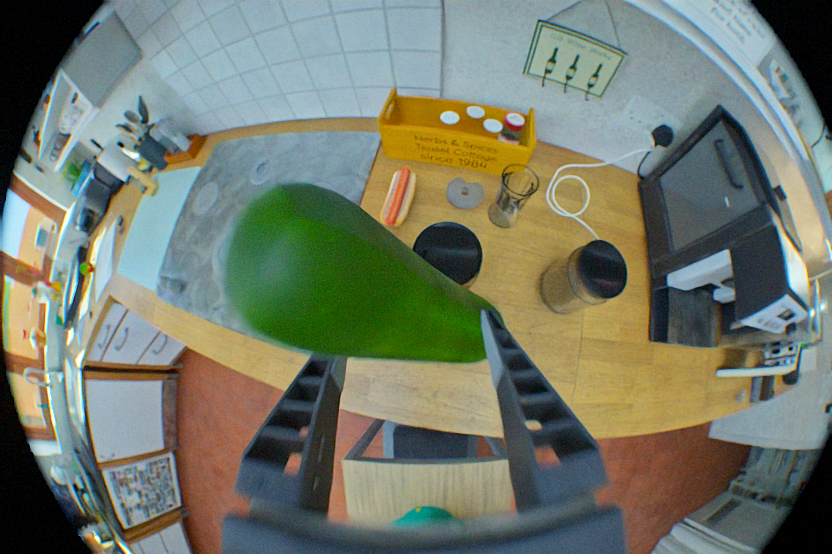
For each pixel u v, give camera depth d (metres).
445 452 0.976
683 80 0.224
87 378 0.467
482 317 0.122
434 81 0.442
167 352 1.049
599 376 0.425
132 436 0.716
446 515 0.511
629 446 1.134
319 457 0.068
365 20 0.304
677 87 0.248
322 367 0.100
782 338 0.182
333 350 0.067
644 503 0.997
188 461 1.126
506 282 0.471
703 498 0.871
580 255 0.315
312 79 0.448
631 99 0.338
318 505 0.059
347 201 0.064
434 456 0.972
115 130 0.424
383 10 0.283
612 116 0.403
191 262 0.494
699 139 0.275
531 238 0.490
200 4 0.158
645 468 1.077
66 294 0.420
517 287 0.469
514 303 0.462
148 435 0.863
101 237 0.559
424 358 0.110
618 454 1.129
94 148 0.455
